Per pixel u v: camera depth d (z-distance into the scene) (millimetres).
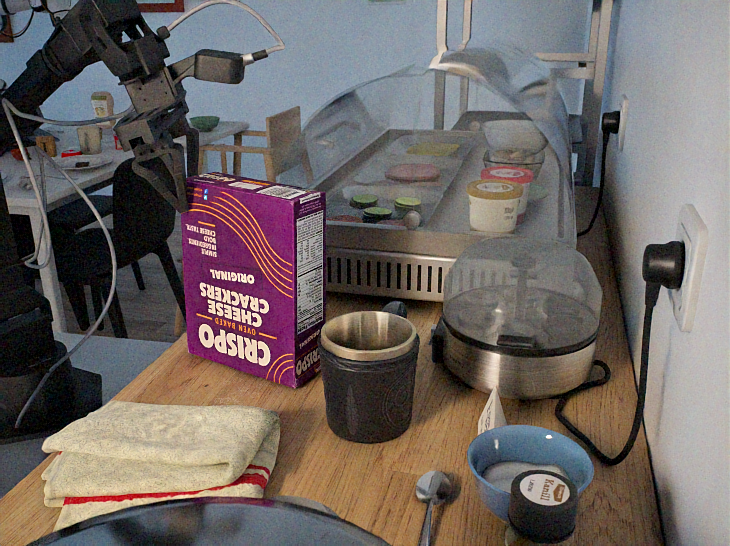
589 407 739
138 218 2348
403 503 602
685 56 671
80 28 711
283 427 709
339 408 674
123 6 709
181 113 795
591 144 1578
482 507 596
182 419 663
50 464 644
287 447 678
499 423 667
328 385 676
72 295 2885
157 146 721
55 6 2876
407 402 684
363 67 3866
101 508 588
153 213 2423
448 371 812
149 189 2356
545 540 446
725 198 476
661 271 555
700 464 477
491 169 1046
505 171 1034
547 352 709
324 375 678
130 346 1264
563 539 447
